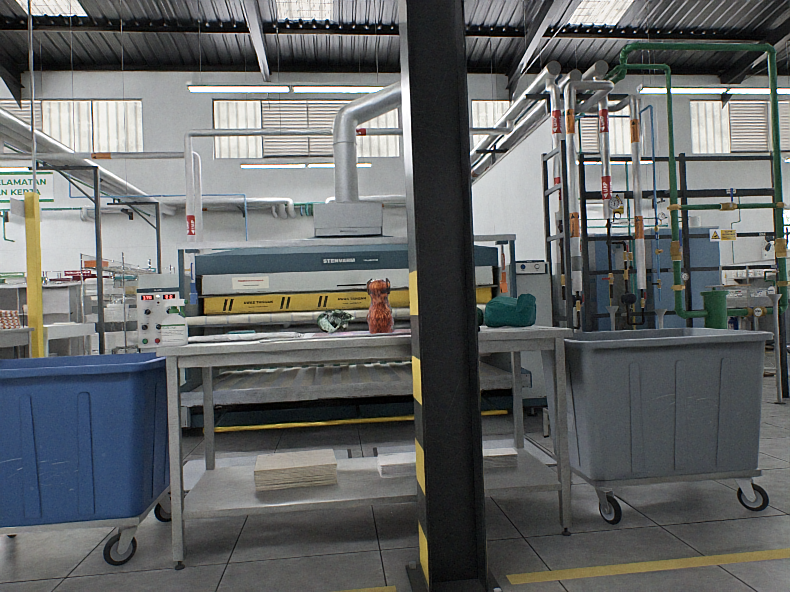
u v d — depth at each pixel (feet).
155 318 14.349
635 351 8.011
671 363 8.081
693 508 8.573
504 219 21.344
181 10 33.629
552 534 7.830
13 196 37.911
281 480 7.987
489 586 6.365
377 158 40.708
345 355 7.490
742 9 36.461
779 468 10.338
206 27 35.211
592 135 42.721
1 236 37.823
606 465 8.043
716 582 6.365
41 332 19.477
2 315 17.497
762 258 43.823
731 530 7.734
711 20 37.421
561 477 7.753
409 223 6.645
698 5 35.819
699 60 42.134
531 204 18.395
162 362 7.821
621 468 8.070
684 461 8.157
